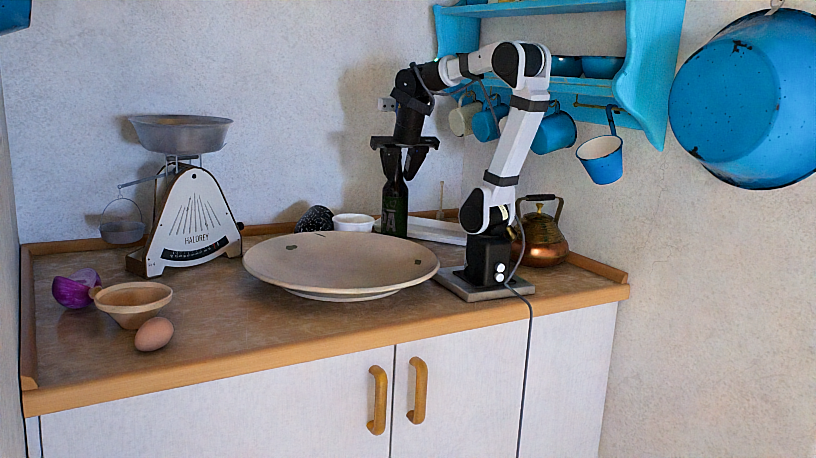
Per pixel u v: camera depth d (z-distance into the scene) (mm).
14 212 1180
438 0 1619
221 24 1376
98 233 1355
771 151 947
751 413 1097
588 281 1297
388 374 1068
